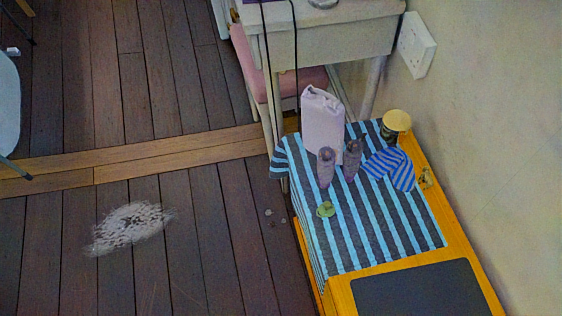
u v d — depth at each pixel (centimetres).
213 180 148.8
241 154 155.6
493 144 67.8
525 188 62.4
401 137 84.7
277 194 147.1
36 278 126.5
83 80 170.2
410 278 72.3
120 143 155.0
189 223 139.2
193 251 133.9
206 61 180.9
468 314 69.4
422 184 83.2
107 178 146.7
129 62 177.6
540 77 54.5
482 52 65.2
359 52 92.1
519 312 72.2
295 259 134.4
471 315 69.3
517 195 64.7
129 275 128.5
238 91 172.8
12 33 180.2
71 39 181.6
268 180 150.1
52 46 178.5
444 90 79.4
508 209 68.0
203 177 149.2
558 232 57.8
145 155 152.9
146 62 178.2
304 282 130.4
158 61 179.0
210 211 142.0
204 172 150.4
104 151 152.7
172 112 164.6
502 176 67.4
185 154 154.1
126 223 137.9
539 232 61.7
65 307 122.3
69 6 192.1
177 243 135.1
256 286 128.8
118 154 152.3
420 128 94.3
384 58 98.2
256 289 128.3
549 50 52.3
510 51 59.0
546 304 64.3
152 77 173.9
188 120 162.9
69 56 176.4
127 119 161.4
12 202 139.5
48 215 137.7
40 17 186.7
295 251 135.9
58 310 121.9
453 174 83.9
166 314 122.8
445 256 75.0
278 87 95.8
